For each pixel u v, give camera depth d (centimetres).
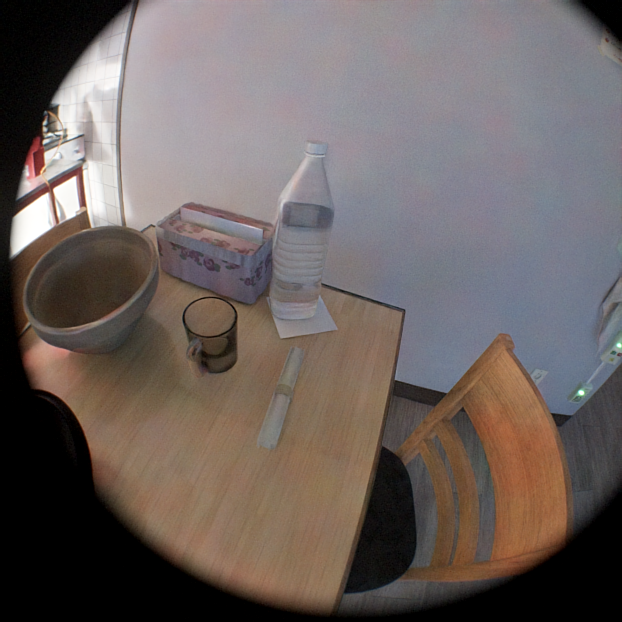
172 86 83.2
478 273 95.7
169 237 52.7
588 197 73.7
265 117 84.9
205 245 52.3
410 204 89.8
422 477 100.7
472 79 67.5
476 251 92.2
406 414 125.9
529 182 77.5
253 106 83.6
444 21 60.4
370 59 70.7
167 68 79.5
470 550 32.4
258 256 53.9
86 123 96.6
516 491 33.3
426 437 60.2
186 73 80.1
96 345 31.2
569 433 122.7
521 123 69.9
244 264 52.4
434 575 32.9
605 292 86.5
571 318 95.2
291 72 76.3
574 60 54.8
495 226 86.8
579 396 109.1
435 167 82.6
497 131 73.1
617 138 61.4
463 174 81.7
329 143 85.6
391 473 60.7
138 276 47.0
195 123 89.5
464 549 33.1
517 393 42.6
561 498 24.7
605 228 76.3
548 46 55.5
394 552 43.4
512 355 46.2
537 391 40.2
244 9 66.3
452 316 106.0
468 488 43.5
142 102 87.8
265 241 57.7
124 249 47.4
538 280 91.6
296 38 70.4
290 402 41.8
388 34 65.9
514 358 45.6
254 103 83.0
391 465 62.6
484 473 103.6
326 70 74.5
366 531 47.1
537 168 74.8
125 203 114.7
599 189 71.3
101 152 103.4
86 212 52.0
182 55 76.5
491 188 81.6
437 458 56.7
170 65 78.8
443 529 42.9
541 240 84.9
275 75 77.4
